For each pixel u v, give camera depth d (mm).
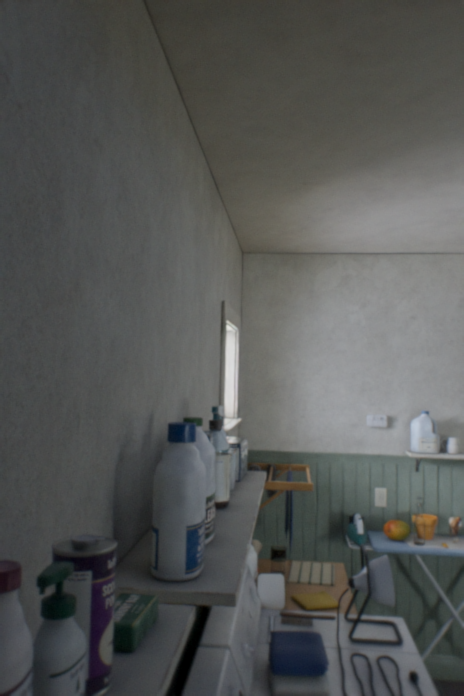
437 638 3677
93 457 1050
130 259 1264
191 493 1112
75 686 608
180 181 1810
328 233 3490
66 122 900
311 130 2027
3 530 726
